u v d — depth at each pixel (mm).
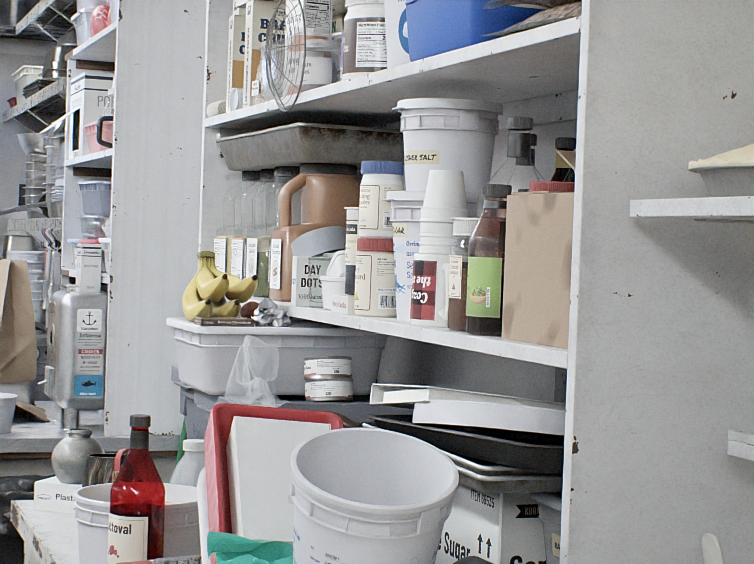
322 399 2678
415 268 2232
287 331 2738
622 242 1761
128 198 4287
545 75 2194
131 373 4309
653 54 1766
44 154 6161
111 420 4294
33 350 4784
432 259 2209
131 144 4284
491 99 2571
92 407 4324
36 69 6253
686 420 1801
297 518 1731
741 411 1827
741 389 1826
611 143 1751
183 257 4349
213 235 3460
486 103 2326
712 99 1796
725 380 1818
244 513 1943
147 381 4326
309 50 2871
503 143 2664
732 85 1806
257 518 1942
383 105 2753
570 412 1753
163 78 4309
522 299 1930
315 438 1793
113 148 4273
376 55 2508
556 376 2443
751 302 1827
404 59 2369
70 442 3215
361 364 2813
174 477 4321
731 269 1815
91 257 4365
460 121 2315
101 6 4726
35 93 5852
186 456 4420
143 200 4302
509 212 1973
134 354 4310
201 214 3449
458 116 2317
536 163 2540
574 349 1747
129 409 4311
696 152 1791
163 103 4312
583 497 1756
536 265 1895
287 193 2968
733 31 1803
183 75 4329
